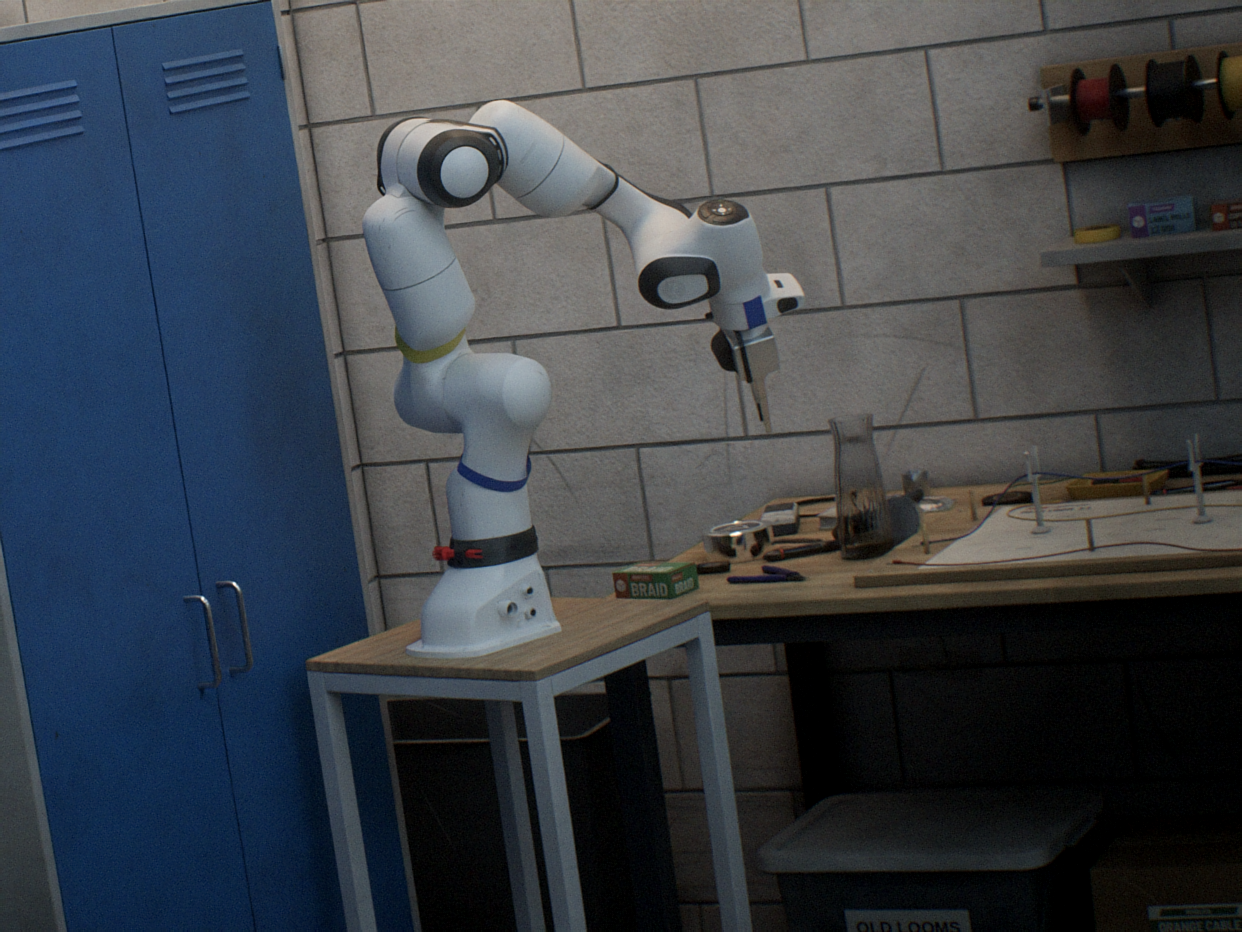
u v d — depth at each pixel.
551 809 4.293
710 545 4.919
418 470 5.736
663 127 5.408
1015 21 5.077
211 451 4.515
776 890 5.505
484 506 4.486
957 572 4.496
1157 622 4.338
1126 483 4.873
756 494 5.420
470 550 4.483
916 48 5.174
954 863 4.792
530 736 4.298
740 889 4.561
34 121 4.223
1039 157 5.090
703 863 5.568
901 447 5.279
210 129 4.589
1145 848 4.776
